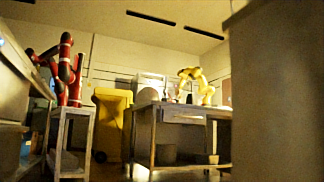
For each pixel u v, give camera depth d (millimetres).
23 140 1673
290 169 350
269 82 432
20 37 4594
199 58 6609
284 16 408
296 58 373
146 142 2561
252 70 486
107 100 3423
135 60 5719
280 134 386
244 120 490
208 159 2019
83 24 4901
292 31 387
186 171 2911
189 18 4498
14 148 825
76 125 4766
